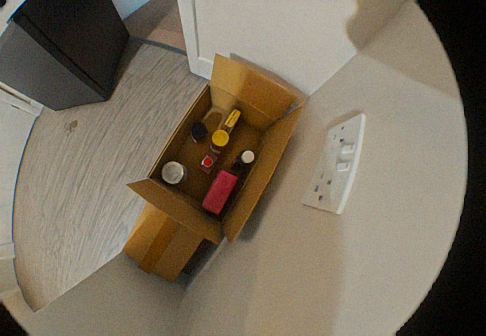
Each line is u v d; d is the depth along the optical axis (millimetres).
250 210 323
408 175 62
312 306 84
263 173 374
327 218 153
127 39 721
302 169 290
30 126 646
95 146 649
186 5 325
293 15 234
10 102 389
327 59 285
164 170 524
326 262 112
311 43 276
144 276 416
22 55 183
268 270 195
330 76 324
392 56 93
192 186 621
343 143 179
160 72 703
